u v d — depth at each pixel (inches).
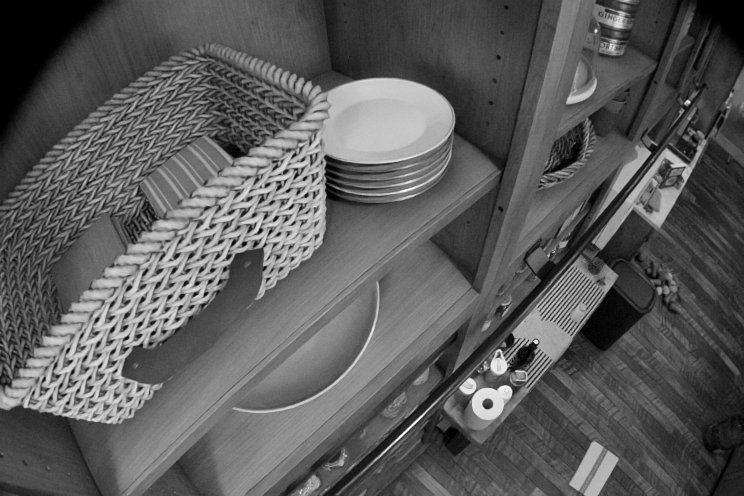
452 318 26.10
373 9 15.21
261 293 14.28
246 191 9.73
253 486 21.84
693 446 96.60
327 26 18.38
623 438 99.44
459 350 36.57
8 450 7.40
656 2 19.91
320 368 22.90
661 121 47.96
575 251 30.32
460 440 81.70
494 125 16.34
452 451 97.00
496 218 20.02
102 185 13.76
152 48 12.22
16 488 6.74
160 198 14.31
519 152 15.53
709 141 159.75
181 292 10.77
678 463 94.95
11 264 10.75
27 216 11.08
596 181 32.38
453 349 37.54
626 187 33.65
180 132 15.46
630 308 89.40
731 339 110.64
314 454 23.76
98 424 12.67
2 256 10.11
